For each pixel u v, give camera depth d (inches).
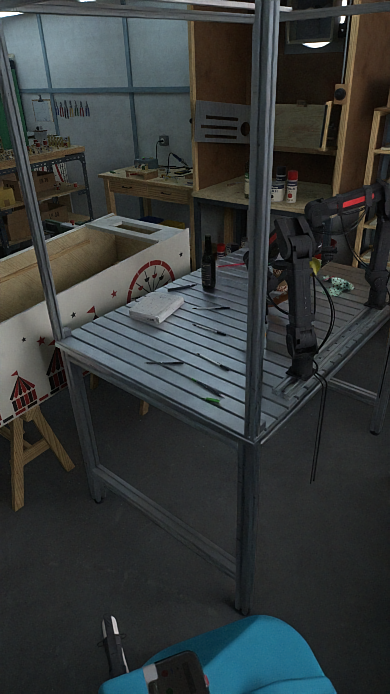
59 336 65.44
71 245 97.92
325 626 63.37
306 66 128.82
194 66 121.66
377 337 128.10
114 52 169.21
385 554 72.22
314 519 78.27
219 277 83.59
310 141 132.76
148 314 68.79
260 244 36.60
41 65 195.28
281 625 43.53
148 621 64.87
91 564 72.69
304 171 141.98
